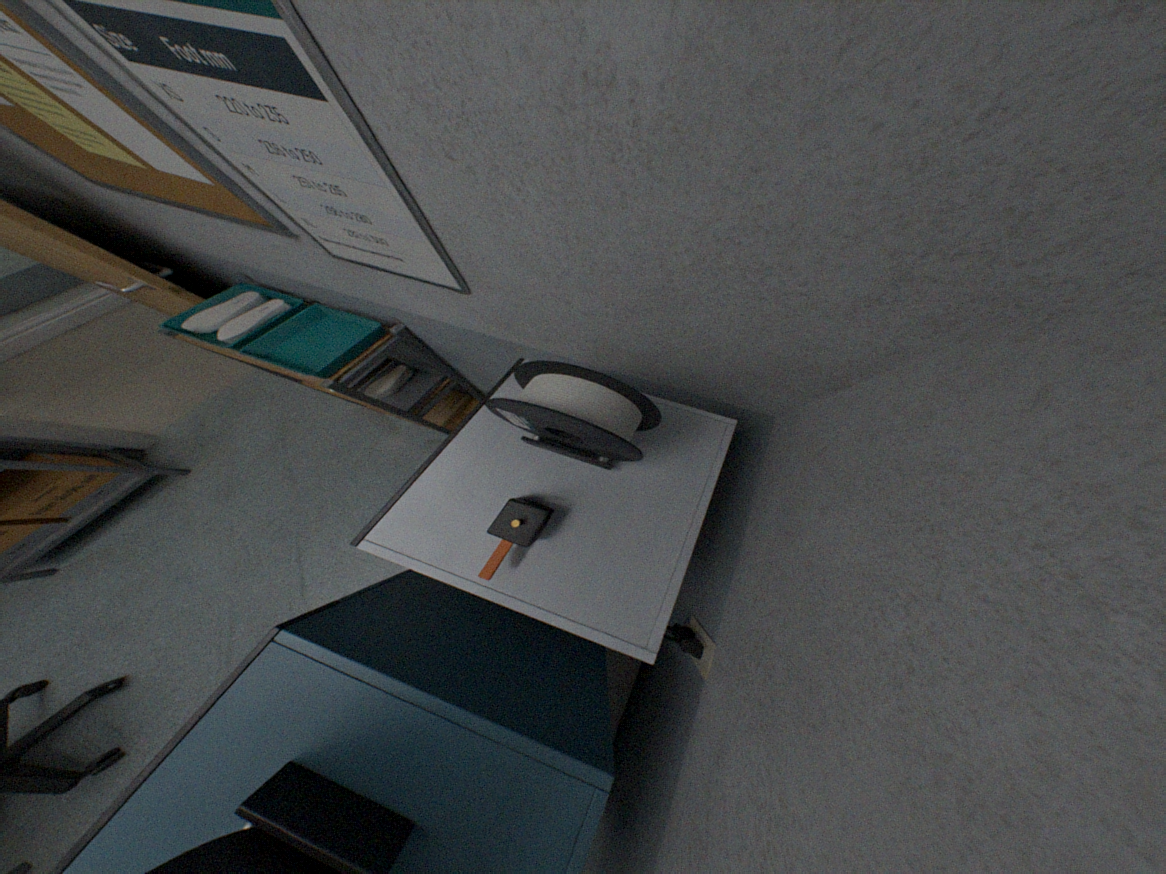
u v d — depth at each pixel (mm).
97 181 634
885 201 243
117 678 1103
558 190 326
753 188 264
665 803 396
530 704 312
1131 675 153
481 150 311
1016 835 159
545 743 273
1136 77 158
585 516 373
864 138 212
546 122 267
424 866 233
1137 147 179
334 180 413
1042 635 185
